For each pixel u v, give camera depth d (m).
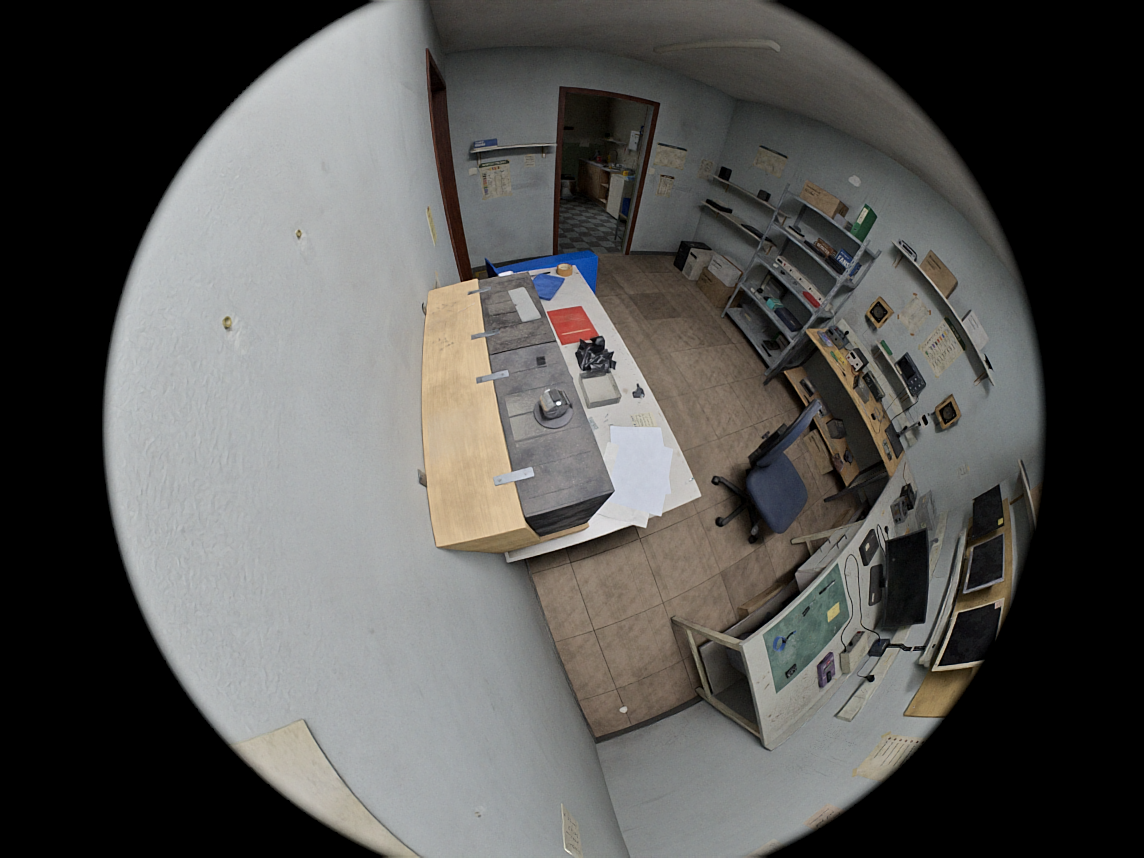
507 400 0.490
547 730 0.391
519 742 0.243
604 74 0.967
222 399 0.063
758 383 2.255
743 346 2.489
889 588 0.545
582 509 0.493
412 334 0.484
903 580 0.474
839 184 0.872
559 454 0.448
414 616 0.222
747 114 1.128
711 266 2.614
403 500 0.310
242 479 0.074
